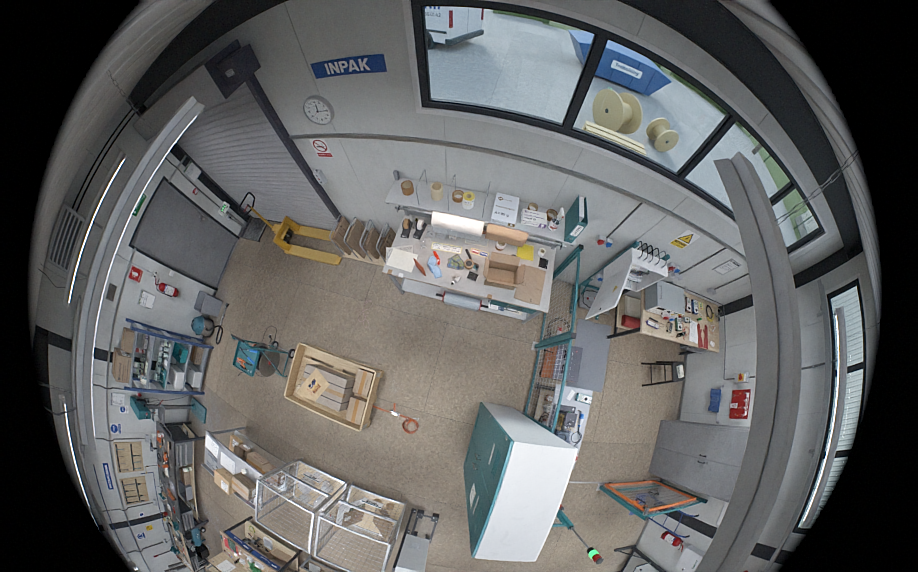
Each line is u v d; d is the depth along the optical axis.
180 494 1.775
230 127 1.614
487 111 1.400
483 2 0.698
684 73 0.617
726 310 2.363
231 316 3.341
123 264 1.387
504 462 1.244
